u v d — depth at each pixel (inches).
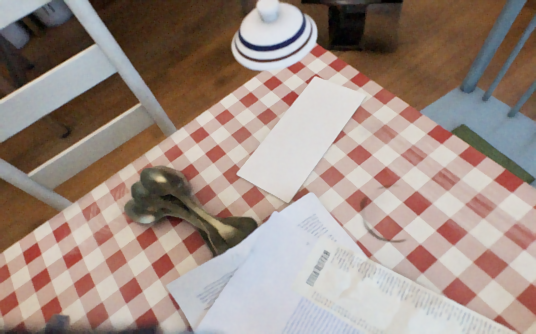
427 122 16.31
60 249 16.86
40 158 62.89
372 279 13.28
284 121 17.89
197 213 14.79
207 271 13.41
